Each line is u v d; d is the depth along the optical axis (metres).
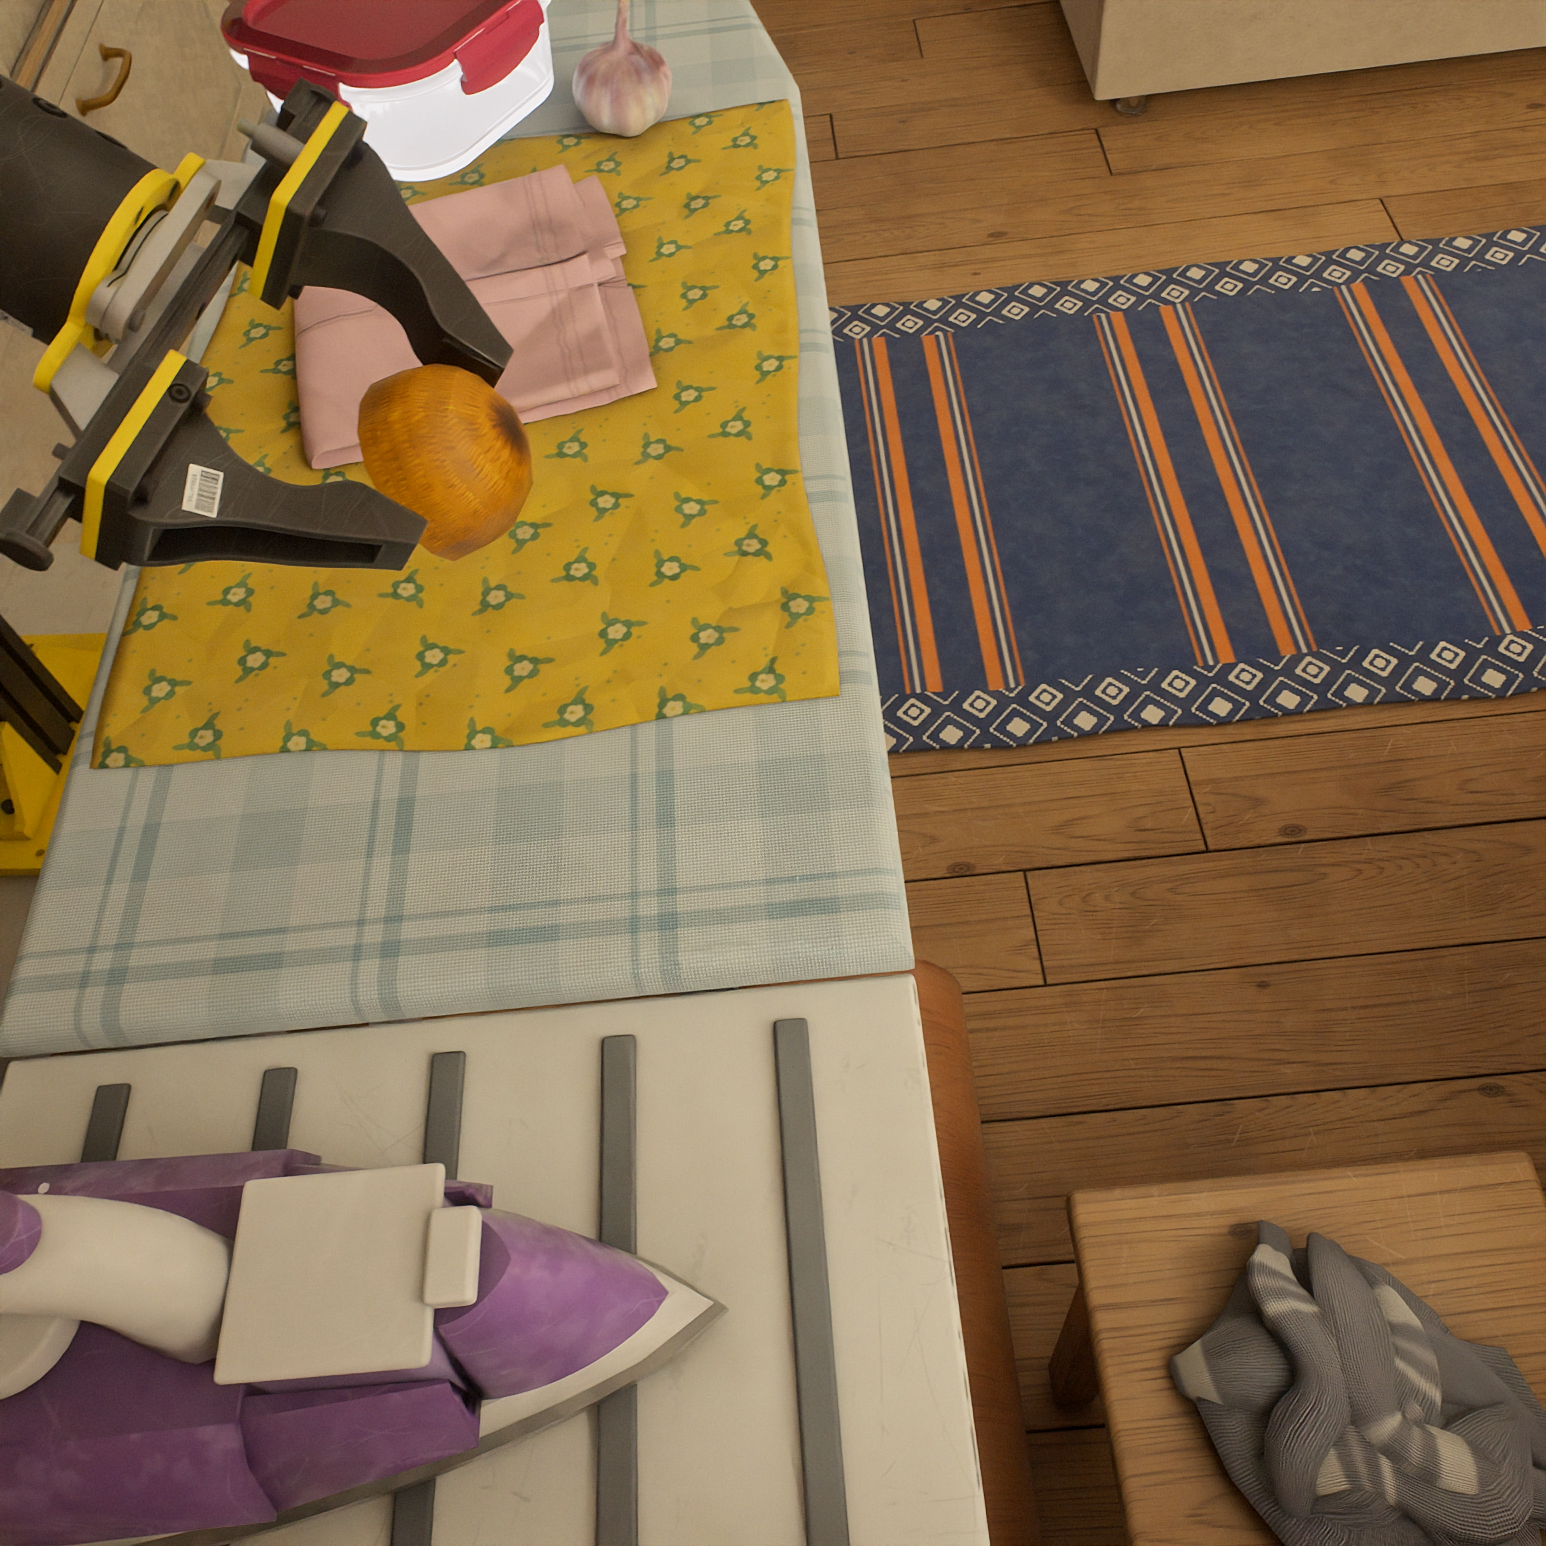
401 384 0.385
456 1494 0.399
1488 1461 0.681
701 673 0.541
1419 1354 0.715
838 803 0.503
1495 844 1.426
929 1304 0.417
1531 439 1.732
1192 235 2.034
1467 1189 0.811
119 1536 0.368
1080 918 1.422
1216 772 1.504
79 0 1.701
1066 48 2.350
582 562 0.582
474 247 0.703
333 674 0.559
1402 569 1.630
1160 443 1.786
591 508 0.600
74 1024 0.482
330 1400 0.354
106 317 0.343
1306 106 2.191
